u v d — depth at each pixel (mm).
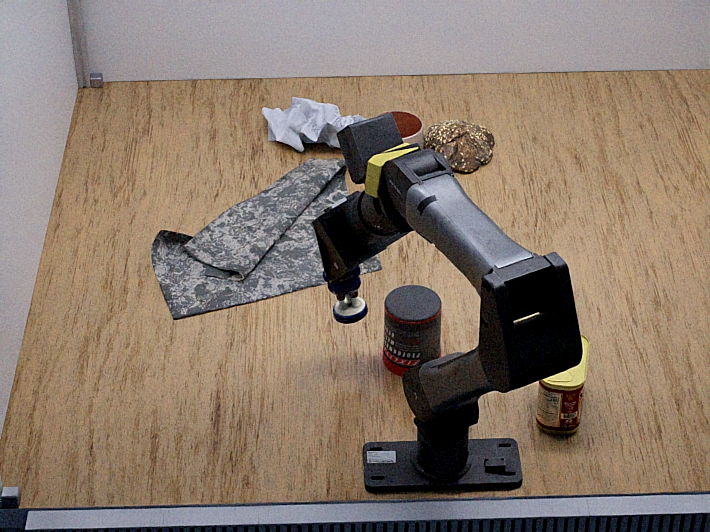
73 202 2310
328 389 1978
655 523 1817
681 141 2423
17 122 2060
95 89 2565
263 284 2146
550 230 2242
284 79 2584
